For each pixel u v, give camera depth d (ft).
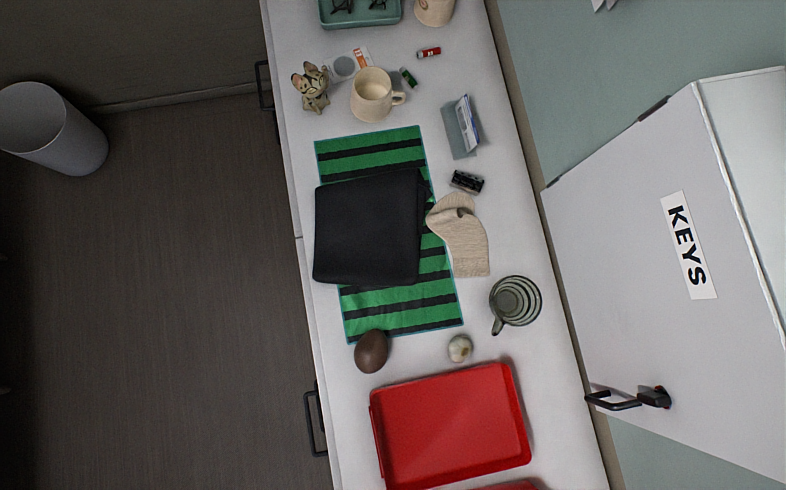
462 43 3.273
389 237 2.932
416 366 2.812
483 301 2.912
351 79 3.174
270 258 5.835
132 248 5.774
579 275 1.958
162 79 5.657
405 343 2.837
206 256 5.800
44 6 4.235
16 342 5.486
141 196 5.912
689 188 1.258
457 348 2.716
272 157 6.104
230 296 5.716
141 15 4.553
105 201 5.876
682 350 1.399
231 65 5.644
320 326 2.832
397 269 2.873
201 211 5.912
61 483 5.212
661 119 1.318
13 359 5.447
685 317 1.361
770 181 1.140
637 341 1.622
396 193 2.958
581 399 2.821
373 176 2.976
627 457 2.350
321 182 3.012
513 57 2.874
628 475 2.372
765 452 1.170
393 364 2.808
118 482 5.240
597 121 2.098
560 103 2.399
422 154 3.087
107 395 5.416
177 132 6.108
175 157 6.038
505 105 3.192
